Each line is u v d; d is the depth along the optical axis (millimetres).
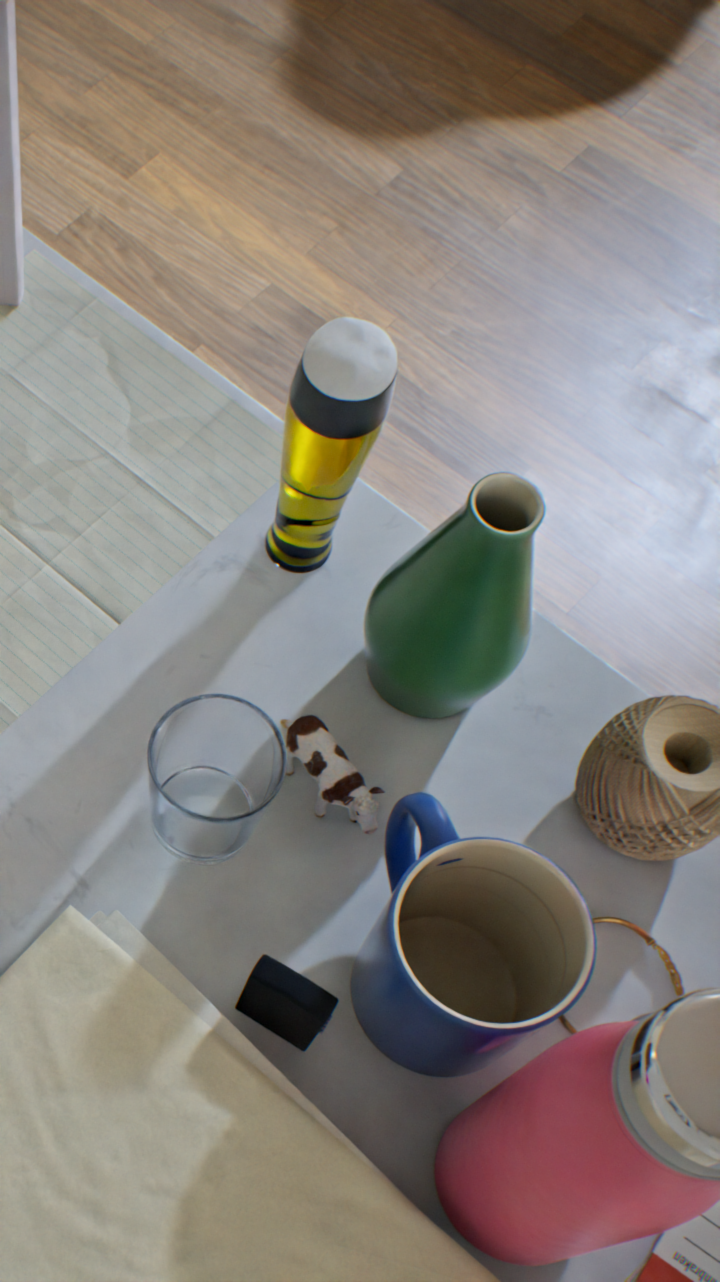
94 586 731
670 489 1610
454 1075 620
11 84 671
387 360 593
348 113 1851
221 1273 565
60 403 777
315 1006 584
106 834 678
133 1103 592
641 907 654
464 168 1807
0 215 744
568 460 1630
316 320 1722
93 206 1806
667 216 1764
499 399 1667
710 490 1607
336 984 646
